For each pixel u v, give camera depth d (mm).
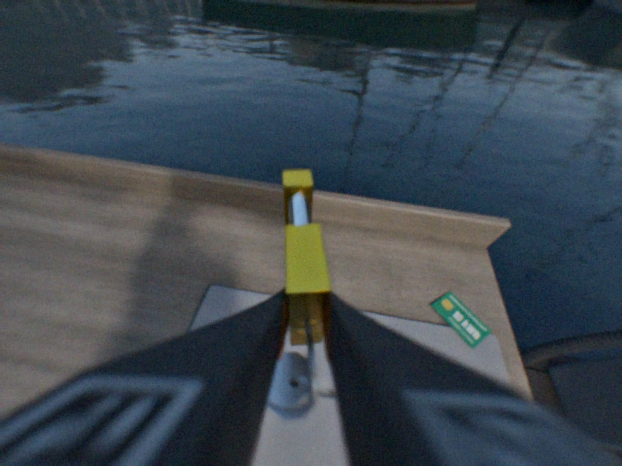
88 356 383
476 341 405
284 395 110
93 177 591
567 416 1024
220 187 534
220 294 445
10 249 495
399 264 499
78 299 437
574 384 1016
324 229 548
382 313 437
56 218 545
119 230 530
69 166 574
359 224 547
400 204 494
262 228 545
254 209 575
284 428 333
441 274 488
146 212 563
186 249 506
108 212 560
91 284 454
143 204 578
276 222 556
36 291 444
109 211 562
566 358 1221
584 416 964
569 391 1031
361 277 479
